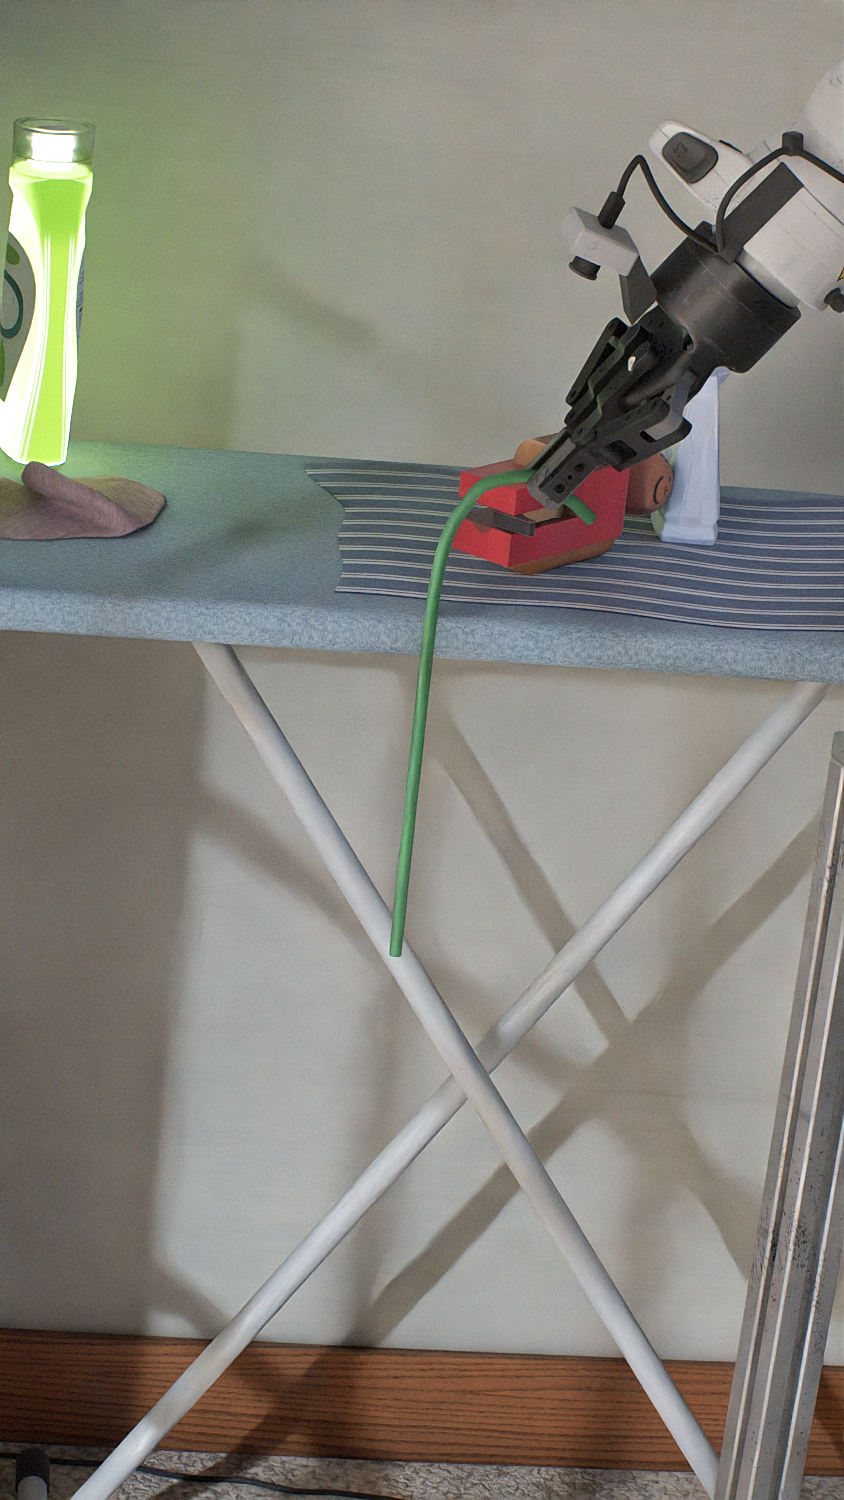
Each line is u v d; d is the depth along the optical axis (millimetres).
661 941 2962
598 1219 3048
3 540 2463
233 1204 3014
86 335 2745
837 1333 3107
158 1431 2829
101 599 2380
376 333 2764
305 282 2745
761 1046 3003
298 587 2431
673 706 2891
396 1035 2972
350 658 2854
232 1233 3023
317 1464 3085
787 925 2967
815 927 2222
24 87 2674
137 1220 3012
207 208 2718
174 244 2726
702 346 1998
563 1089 3002
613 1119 3016
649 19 2695
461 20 2684
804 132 1974
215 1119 2985
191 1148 2992
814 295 1990
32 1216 3002
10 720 2848
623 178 1988
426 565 2500
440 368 2777
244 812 2892
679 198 2746
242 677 2555
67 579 2400
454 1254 3048
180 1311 3045
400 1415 3083
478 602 2436
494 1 2681
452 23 2684
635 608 2457
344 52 2685
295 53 2683
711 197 1992
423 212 2733
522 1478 3096
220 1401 3063
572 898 2942
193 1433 3072
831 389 2809
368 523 2574
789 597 2514
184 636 2392
